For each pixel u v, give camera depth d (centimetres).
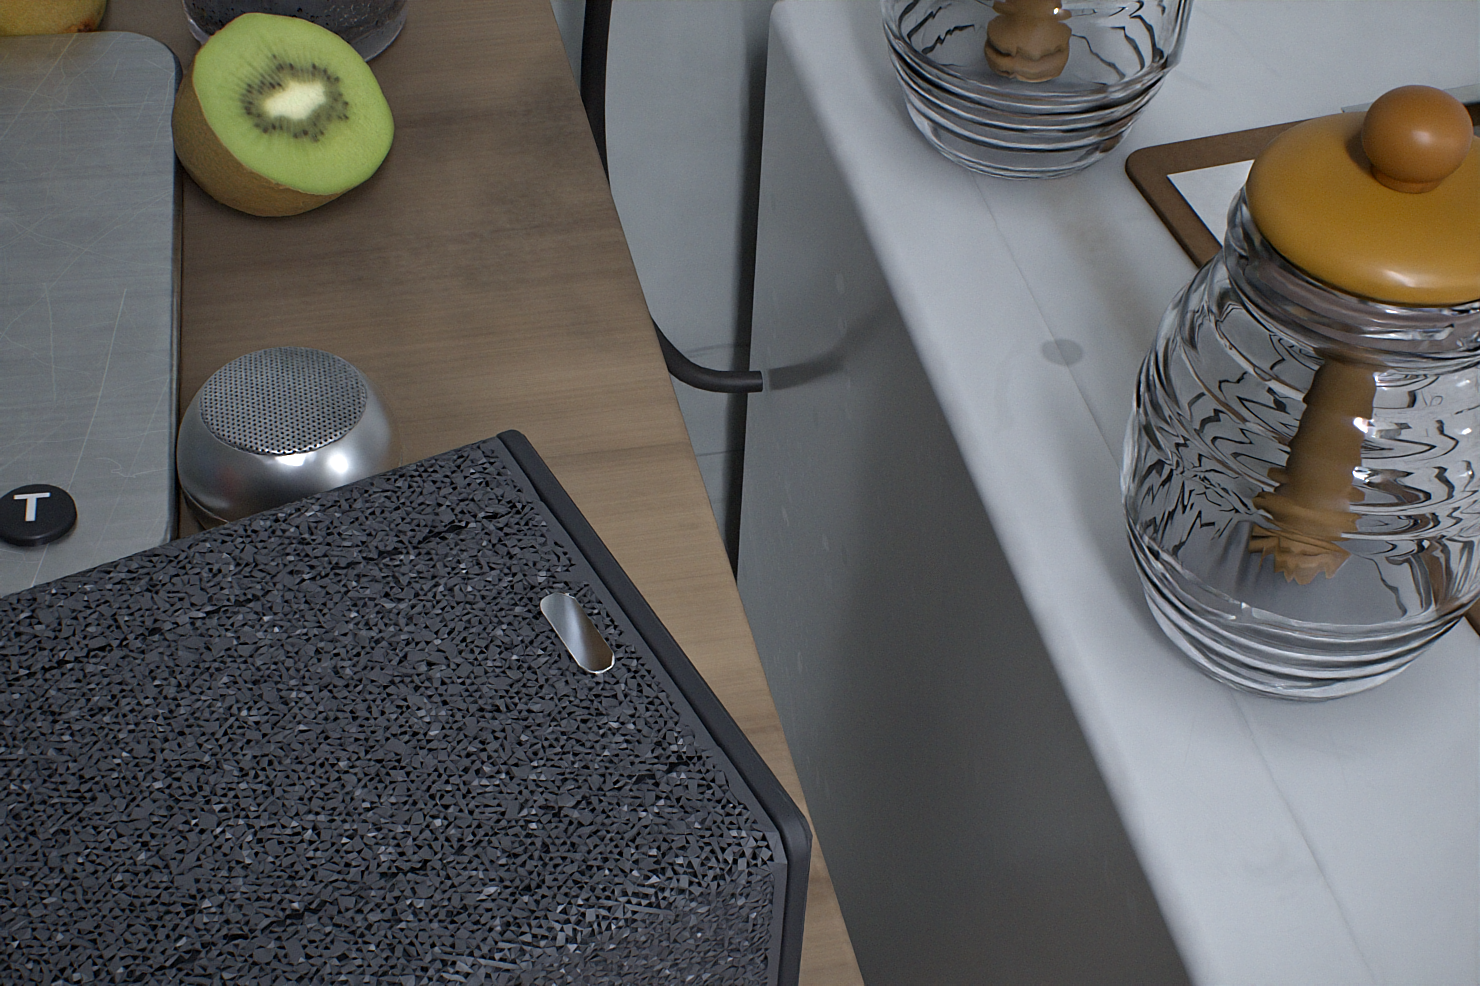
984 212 73.3
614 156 90.1
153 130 63.2
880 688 78.7
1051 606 61.4
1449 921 54.6
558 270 62.4
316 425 52.4
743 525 98.1
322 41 63.4
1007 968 68.2
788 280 84.2
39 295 58.1
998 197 73.9
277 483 52.0
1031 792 63.7
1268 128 76.5
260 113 60.9
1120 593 61.7
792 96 80.0
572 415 58.4
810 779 91.5
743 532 98.3
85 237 59.8
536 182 65.2
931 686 72.3
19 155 62.2
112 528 52.4
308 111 61.9
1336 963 53.6
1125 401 67.2
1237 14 82.0
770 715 51.7
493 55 69.5
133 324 57.4
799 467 86.3
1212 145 75.7
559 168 65.7
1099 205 73.8
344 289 61.5
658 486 56.7
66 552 51.9
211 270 61.9
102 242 59.7
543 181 65.2
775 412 89.2
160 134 63.1
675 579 54.5
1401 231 50.3
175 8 70.7
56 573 51.4
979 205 73.5
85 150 62.4
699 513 56.1
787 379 86.4
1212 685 59.5
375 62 69.0
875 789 81.2
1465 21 82.2
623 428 58.1
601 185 65.2
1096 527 63.4
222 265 62.1
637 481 56.8
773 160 84.1
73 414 55.1
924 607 72.0
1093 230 72.7
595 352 60.1
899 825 78.6
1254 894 54.9
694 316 96.4
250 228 63.2
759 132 90.8
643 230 92.8
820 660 87.1
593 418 58.3
